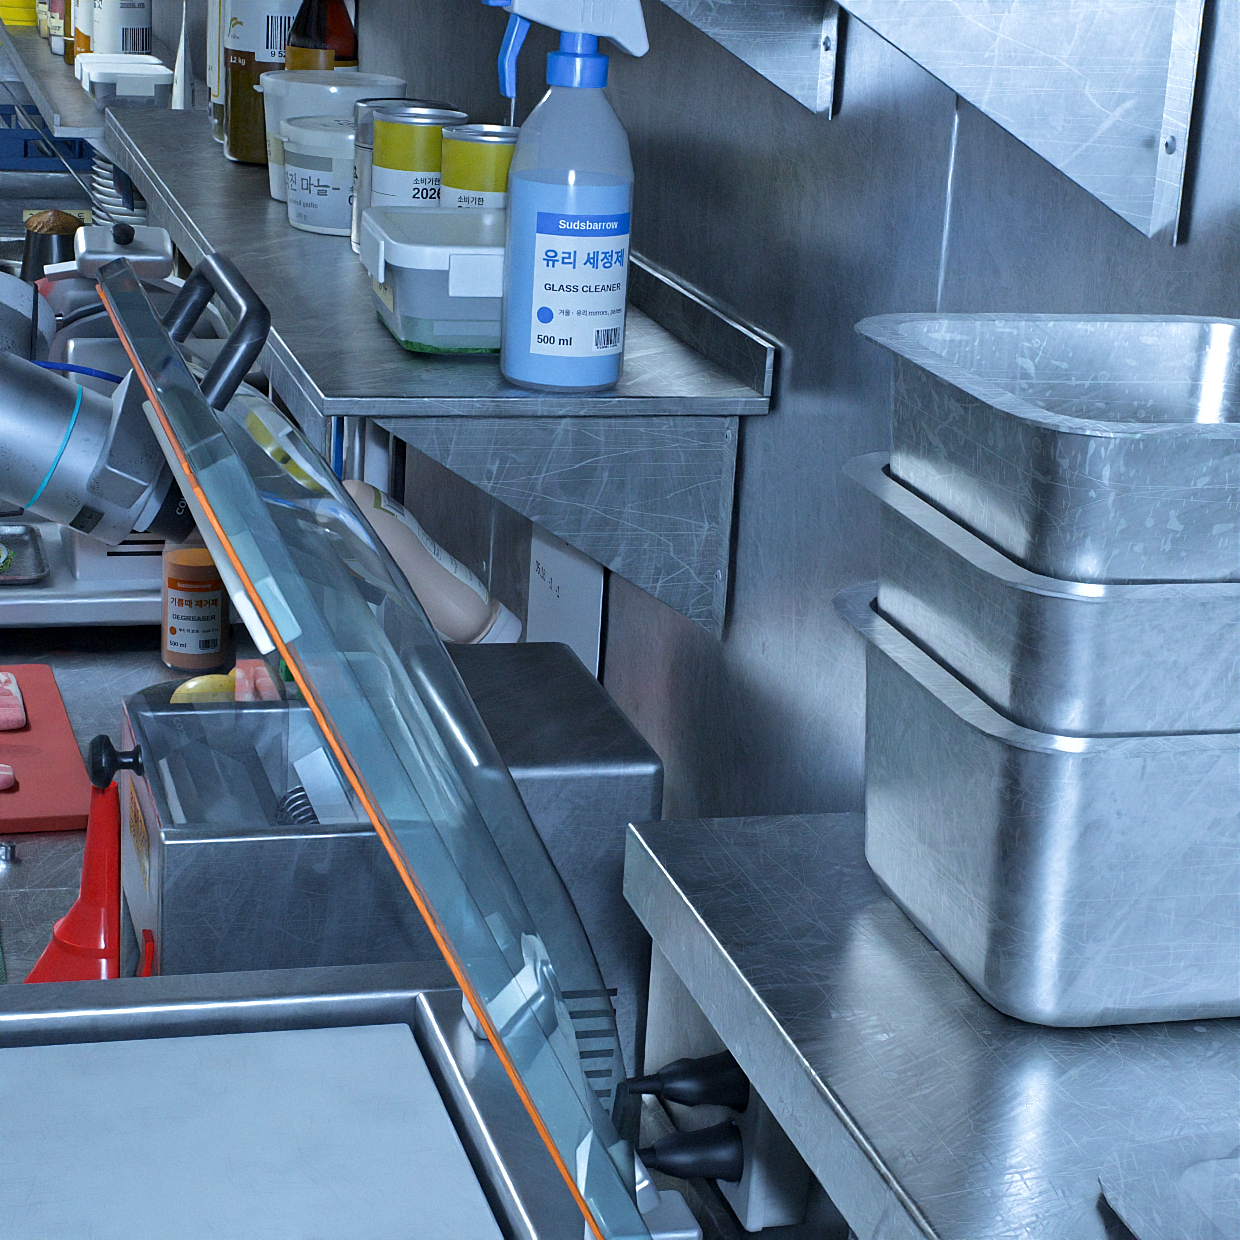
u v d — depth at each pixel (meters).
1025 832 0.801
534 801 1.658
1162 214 1.119
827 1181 0.781
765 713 1.637
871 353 1.455
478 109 2.347
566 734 1.703
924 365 0.822
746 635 1.669
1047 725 0.791
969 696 0.817
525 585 2.218
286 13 2.386
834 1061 0.801
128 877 1.809
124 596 3.008
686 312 1.748
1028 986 0.817
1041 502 0.777
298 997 1.480
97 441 1.931
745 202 1.654
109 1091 1.389
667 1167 1.577
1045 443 0.771
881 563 0.895
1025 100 1.099
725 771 1.716
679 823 0.980
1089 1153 0.755
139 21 3.884
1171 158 1.111
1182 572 0.780
